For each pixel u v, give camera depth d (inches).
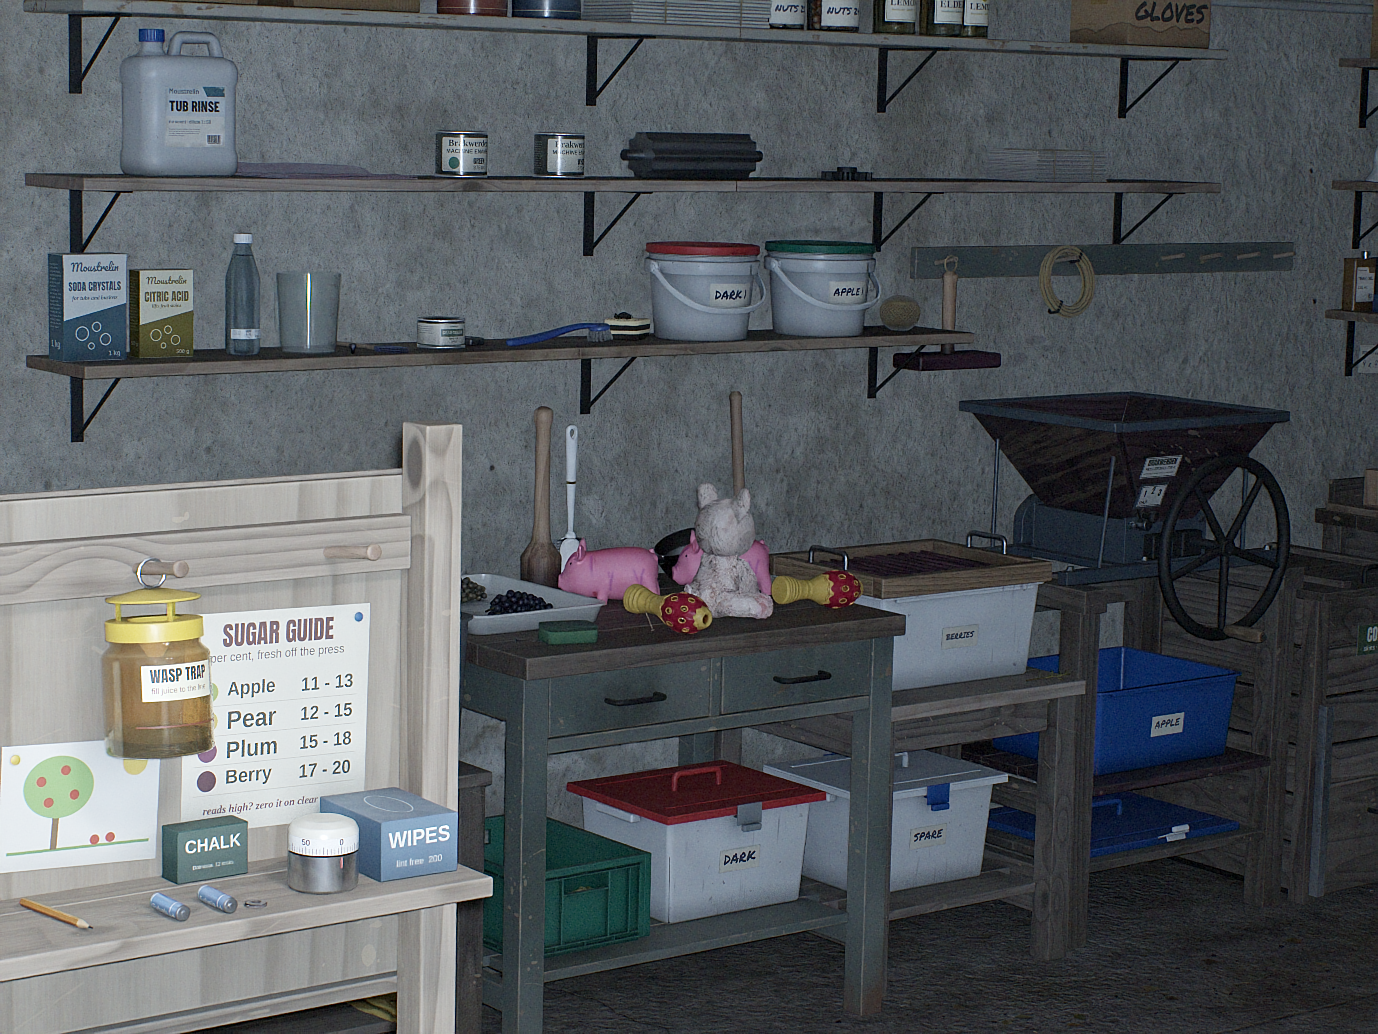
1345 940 249.61
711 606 217.37
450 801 107.23
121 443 208.23
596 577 221.96
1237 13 273.02
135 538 99.03
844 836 236.61
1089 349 266.63
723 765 234.94
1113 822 257.02
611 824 225.23
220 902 97.56
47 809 99.17
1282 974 239.23
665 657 208.02
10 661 97.72
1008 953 243.31
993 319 258.82
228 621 102.57
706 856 221.92
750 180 229.09
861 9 245.06
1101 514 250.62
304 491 103.84
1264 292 280.16
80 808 99.93
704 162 229.16
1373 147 287.23
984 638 236.85
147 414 209.20
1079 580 242.59
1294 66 278.74
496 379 227.21
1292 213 281.19
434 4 219.53
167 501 100.56
